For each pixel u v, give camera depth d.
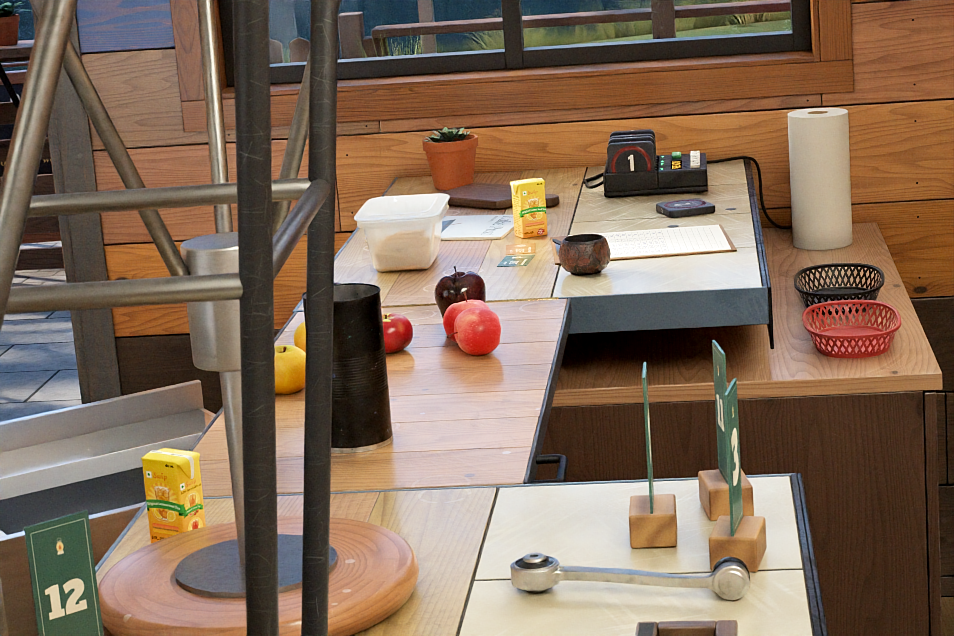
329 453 1.744
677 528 2.281
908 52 4.470
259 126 1.320
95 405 4.153
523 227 3.869
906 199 4.547
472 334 3.037
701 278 3.448
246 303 1.361
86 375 4.829
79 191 4.717
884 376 3.380
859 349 3.476
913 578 3.459
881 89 4.494
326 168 1.703
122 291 1.364
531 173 4.557
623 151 4.191
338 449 2.645
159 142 4.678
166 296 1.363
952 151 4.512
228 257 2.042
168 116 4.662
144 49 4.649
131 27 4.621
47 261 8.695
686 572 2.153
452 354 3.087
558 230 3.925
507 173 4.581
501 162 4.614
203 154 4.676
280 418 2.822
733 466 2.133
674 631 1.955
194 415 4.221
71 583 1.888
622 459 3.458
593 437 3.453
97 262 4.754
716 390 2.313
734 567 2.054
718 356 2.279
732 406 2.130
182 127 4.665
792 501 2.340
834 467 3.426
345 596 2.062
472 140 4.412
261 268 1.352
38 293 1.368
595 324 3.393
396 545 2.195
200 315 2.062
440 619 2.075
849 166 4.321
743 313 3.365
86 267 4.759
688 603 2.068
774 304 3.897
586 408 3.442
